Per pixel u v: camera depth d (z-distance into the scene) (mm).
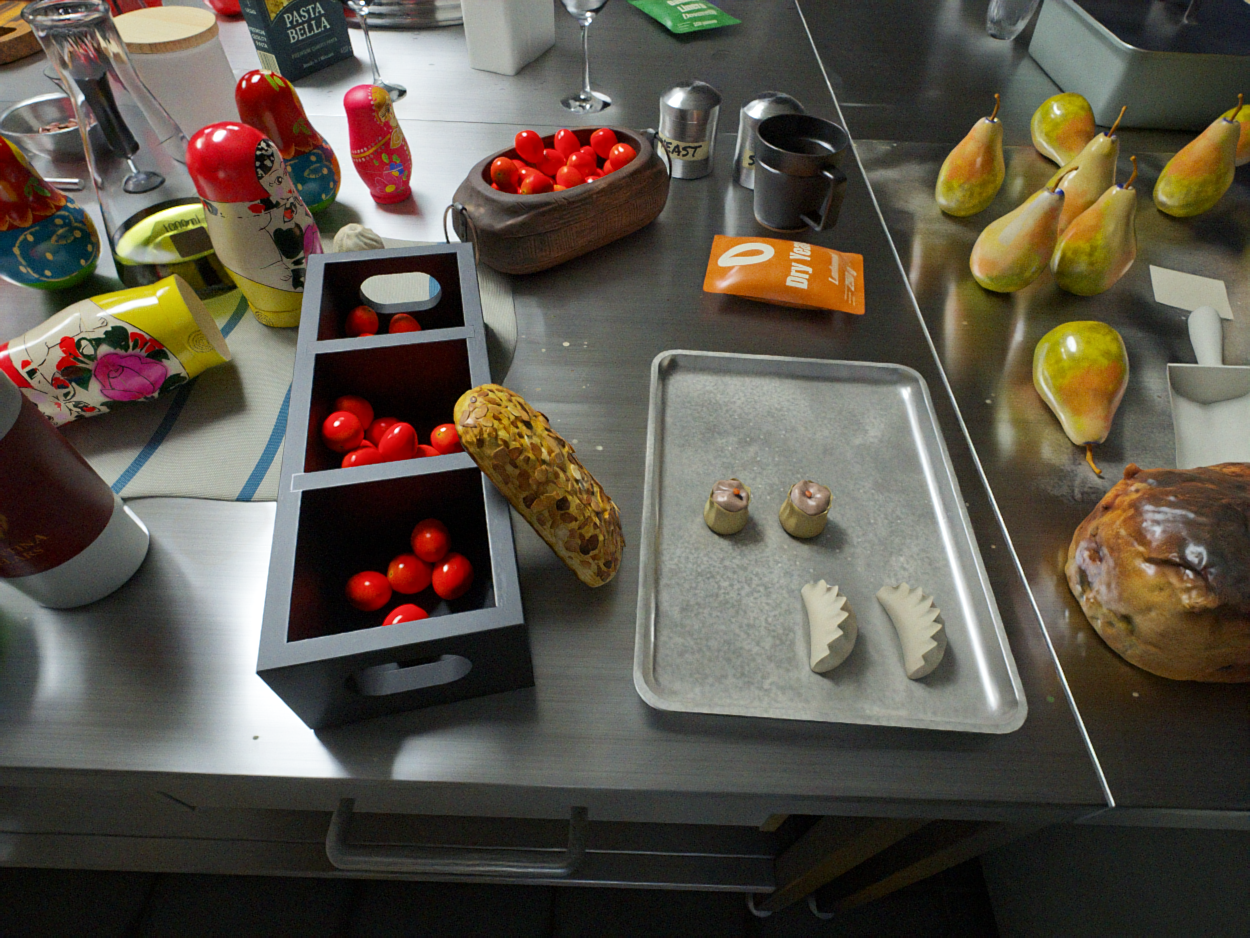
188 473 493
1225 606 360
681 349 601
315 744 378
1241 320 656
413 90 927
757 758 381
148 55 689
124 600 429
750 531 475
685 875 846
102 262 655
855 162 836
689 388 565
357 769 370
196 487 486
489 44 944
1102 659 426
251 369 566
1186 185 735
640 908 1007
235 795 477
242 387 552
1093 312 656
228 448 510
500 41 935
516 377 572
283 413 535
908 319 640
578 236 642
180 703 390
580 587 446
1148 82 870
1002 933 895
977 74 1029
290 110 630
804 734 390
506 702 396
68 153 756
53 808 870
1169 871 623
